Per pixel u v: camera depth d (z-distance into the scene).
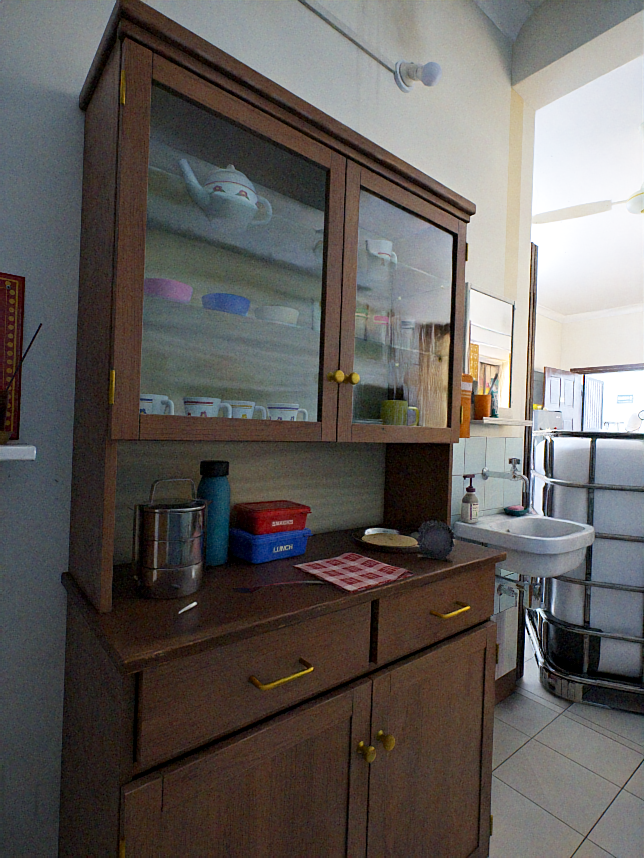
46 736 0.877
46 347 0.863
